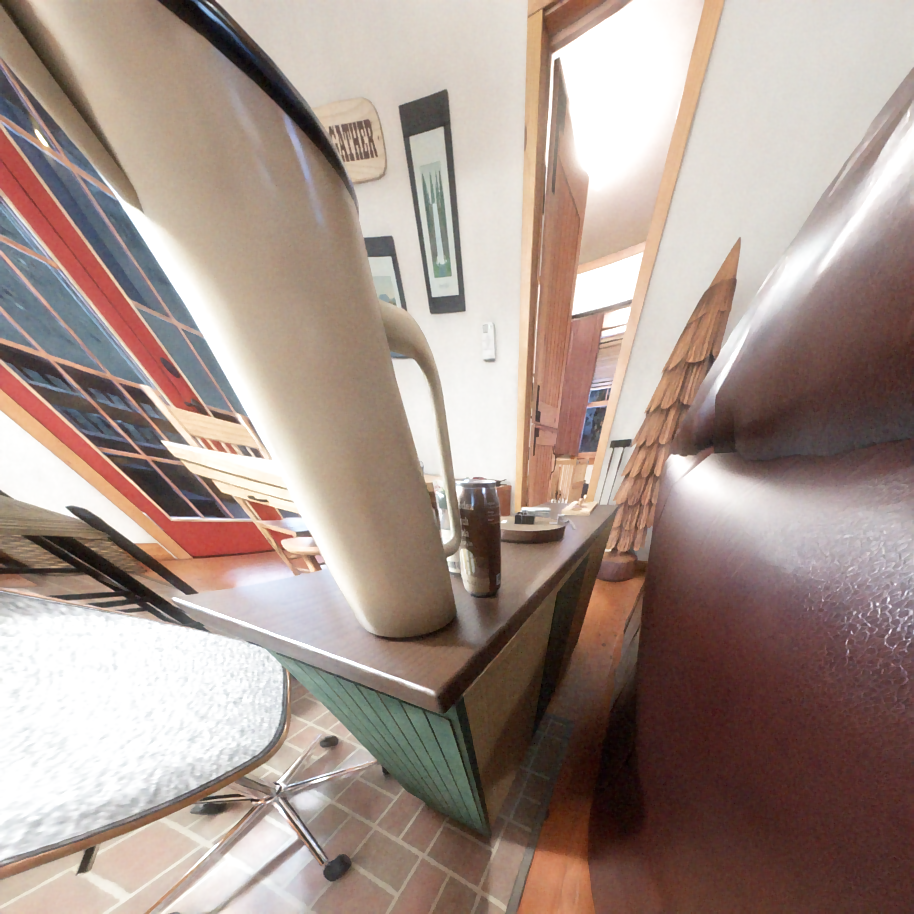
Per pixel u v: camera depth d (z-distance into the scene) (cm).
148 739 42.8
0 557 200.3
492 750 43.4
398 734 37.8
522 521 64.0
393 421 17.5
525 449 267.0
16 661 51.7
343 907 67.0
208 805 82.2
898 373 7.7
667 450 198.3
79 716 46.3
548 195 206.2
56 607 56.1
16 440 202.9
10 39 12.3
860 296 8.6
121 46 11.8
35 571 121.5
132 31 11.7
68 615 56.4
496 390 249.2
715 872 15.0
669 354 204.8
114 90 12.2
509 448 268.8
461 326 238.9
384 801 86.8
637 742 31.8
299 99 13.1
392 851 75.7
